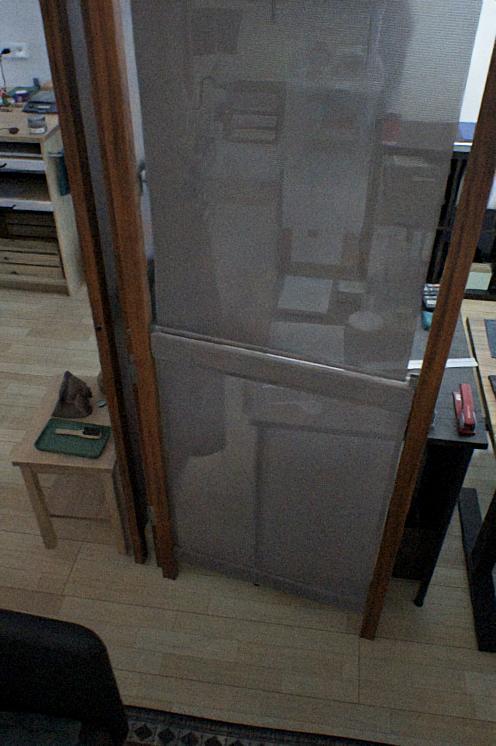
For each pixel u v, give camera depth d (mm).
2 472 2393
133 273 1337
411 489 1457
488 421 1570
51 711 1324
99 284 1421
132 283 1354
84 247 1362
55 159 2943
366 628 1856
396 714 1729
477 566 1991
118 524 2008
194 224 1232
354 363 1310
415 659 1849
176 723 1703
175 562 1996
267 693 1771
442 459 1885
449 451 1802
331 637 1900
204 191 1183
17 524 2209
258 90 1040
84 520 2225
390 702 1753
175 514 1839
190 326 1387
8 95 3197
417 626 1928
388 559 1634
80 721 1293
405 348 1249
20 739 1253
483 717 1722
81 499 2106
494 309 3270
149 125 1141
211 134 1113
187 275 1309
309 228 1162
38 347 2993
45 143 2824
